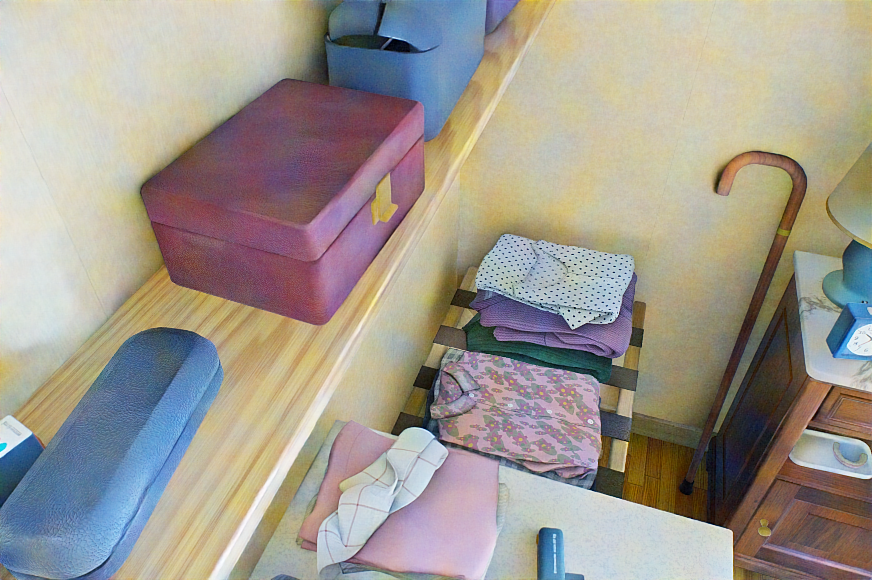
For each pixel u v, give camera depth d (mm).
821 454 1275
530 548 812
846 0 1028
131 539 346
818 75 1108
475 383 1186
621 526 834
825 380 1058
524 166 1400
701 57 1149
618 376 1307
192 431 399
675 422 1743
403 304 1251
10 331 413
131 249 503
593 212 1418
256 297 484
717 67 1151
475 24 735
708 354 1563
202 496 379
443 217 1405
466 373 1207
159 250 534
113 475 344
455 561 750
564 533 827
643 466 1728
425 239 1304
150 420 371
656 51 1167
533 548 812
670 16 1124
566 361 1279
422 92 631
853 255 1121
